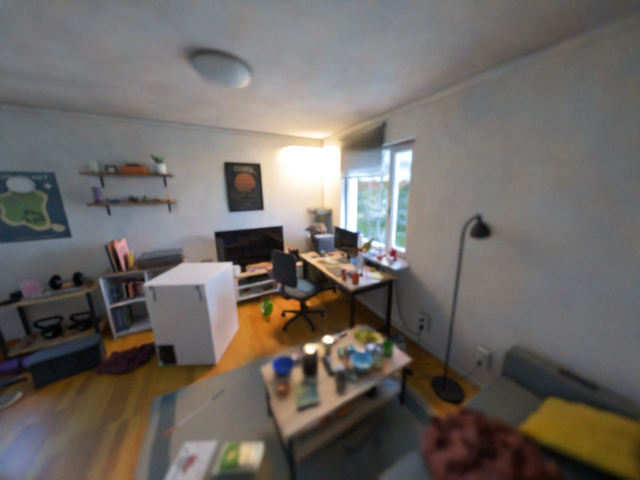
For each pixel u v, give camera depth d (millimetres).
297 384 1408
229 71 1370
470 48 1284
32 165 2195
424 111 2008
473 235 1619
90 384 1919
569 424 1012
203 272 2193
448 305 2021
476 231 1596
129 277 2712
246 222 3329
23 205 2213
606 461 863
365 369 1489
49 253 2364
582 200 1231
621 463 833
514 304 1570
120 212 2590
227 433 1525
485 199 1655
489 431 1070
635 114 1052
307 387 1386
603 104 1130
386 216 2612
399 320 2596
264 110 2296
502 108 1501
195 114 2407
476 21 1073
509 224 1542
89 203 2447
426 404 1715
